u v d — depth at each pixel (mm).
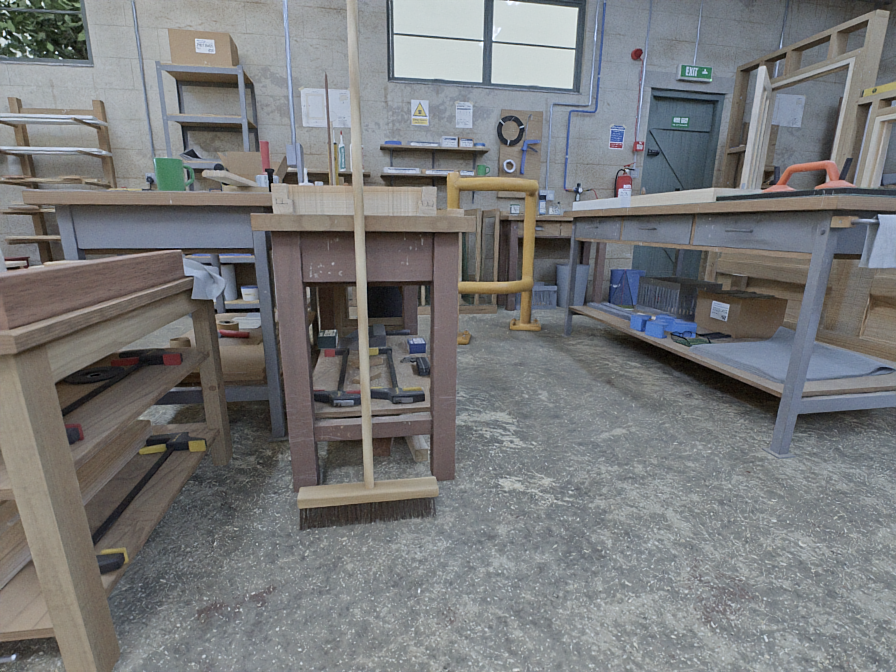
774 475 1430
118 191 1307
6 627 708
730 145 4507
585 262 4508
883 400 1578
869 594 958
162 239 1410
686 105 4482
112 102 3572
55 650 811
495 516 1219
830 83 4562
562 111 4188
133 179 3739
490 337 3175
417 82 3905
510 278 4099
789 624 885
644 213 2175
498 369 2471
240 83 3354
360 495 1153
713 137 4545
